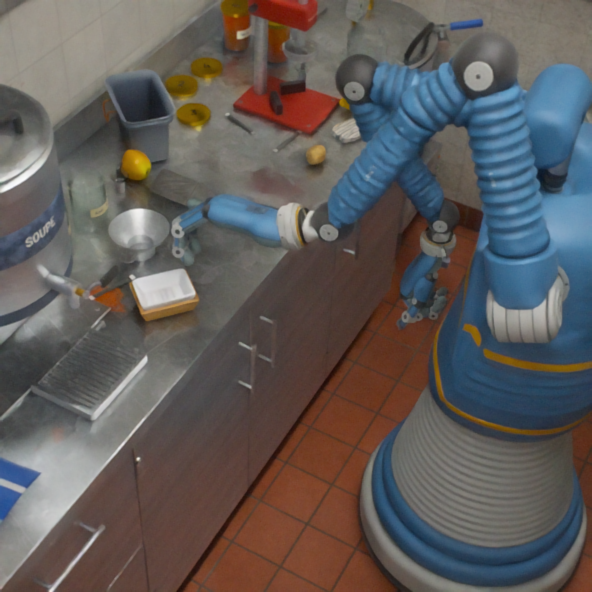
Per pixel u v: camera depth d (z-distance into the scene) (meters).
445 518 2.480
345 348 3.059
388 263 3.145
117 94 2.523
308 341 2.704
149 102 2.564
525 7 3.098
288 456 2.960
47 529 1.744
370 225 2.825
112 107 2.597
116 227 2.230
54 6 2.278
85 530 1.901
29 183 1.693
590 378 2.071
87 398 1.924
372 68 2.266
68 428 1.899
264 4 2.488
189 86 2.715
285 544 2.752
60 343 2.043
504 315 1.816
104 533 1.982
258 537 2.764
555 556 2.546
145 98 2.558
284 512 2.824
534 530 2.487
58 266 1.866
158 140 2.442
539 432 2.186
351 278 2.848
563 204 1.899
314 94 2.703
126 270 2.211
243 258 2.252
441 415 2.393
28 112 1.768
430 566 2.542
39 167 1.704
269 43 2.786
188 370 2.021
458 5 3.202
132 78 2.516
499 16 3.157
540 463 2.364
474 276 2.000
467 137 3.482
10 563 1.697
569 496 2.564
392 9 3.185
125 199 2.384
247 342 2.299
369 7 3.127
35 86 2.318
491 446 2.333
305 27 2.470
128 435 1.892
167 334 2.079
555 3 3.045
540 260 1.758
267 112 2.635
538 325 1.801
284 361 2.585
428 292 2.589
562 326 1.958
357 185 1.824
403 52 3.006
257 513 2.818
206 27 2.874
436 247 2.520
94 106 2.524
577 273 1.869
